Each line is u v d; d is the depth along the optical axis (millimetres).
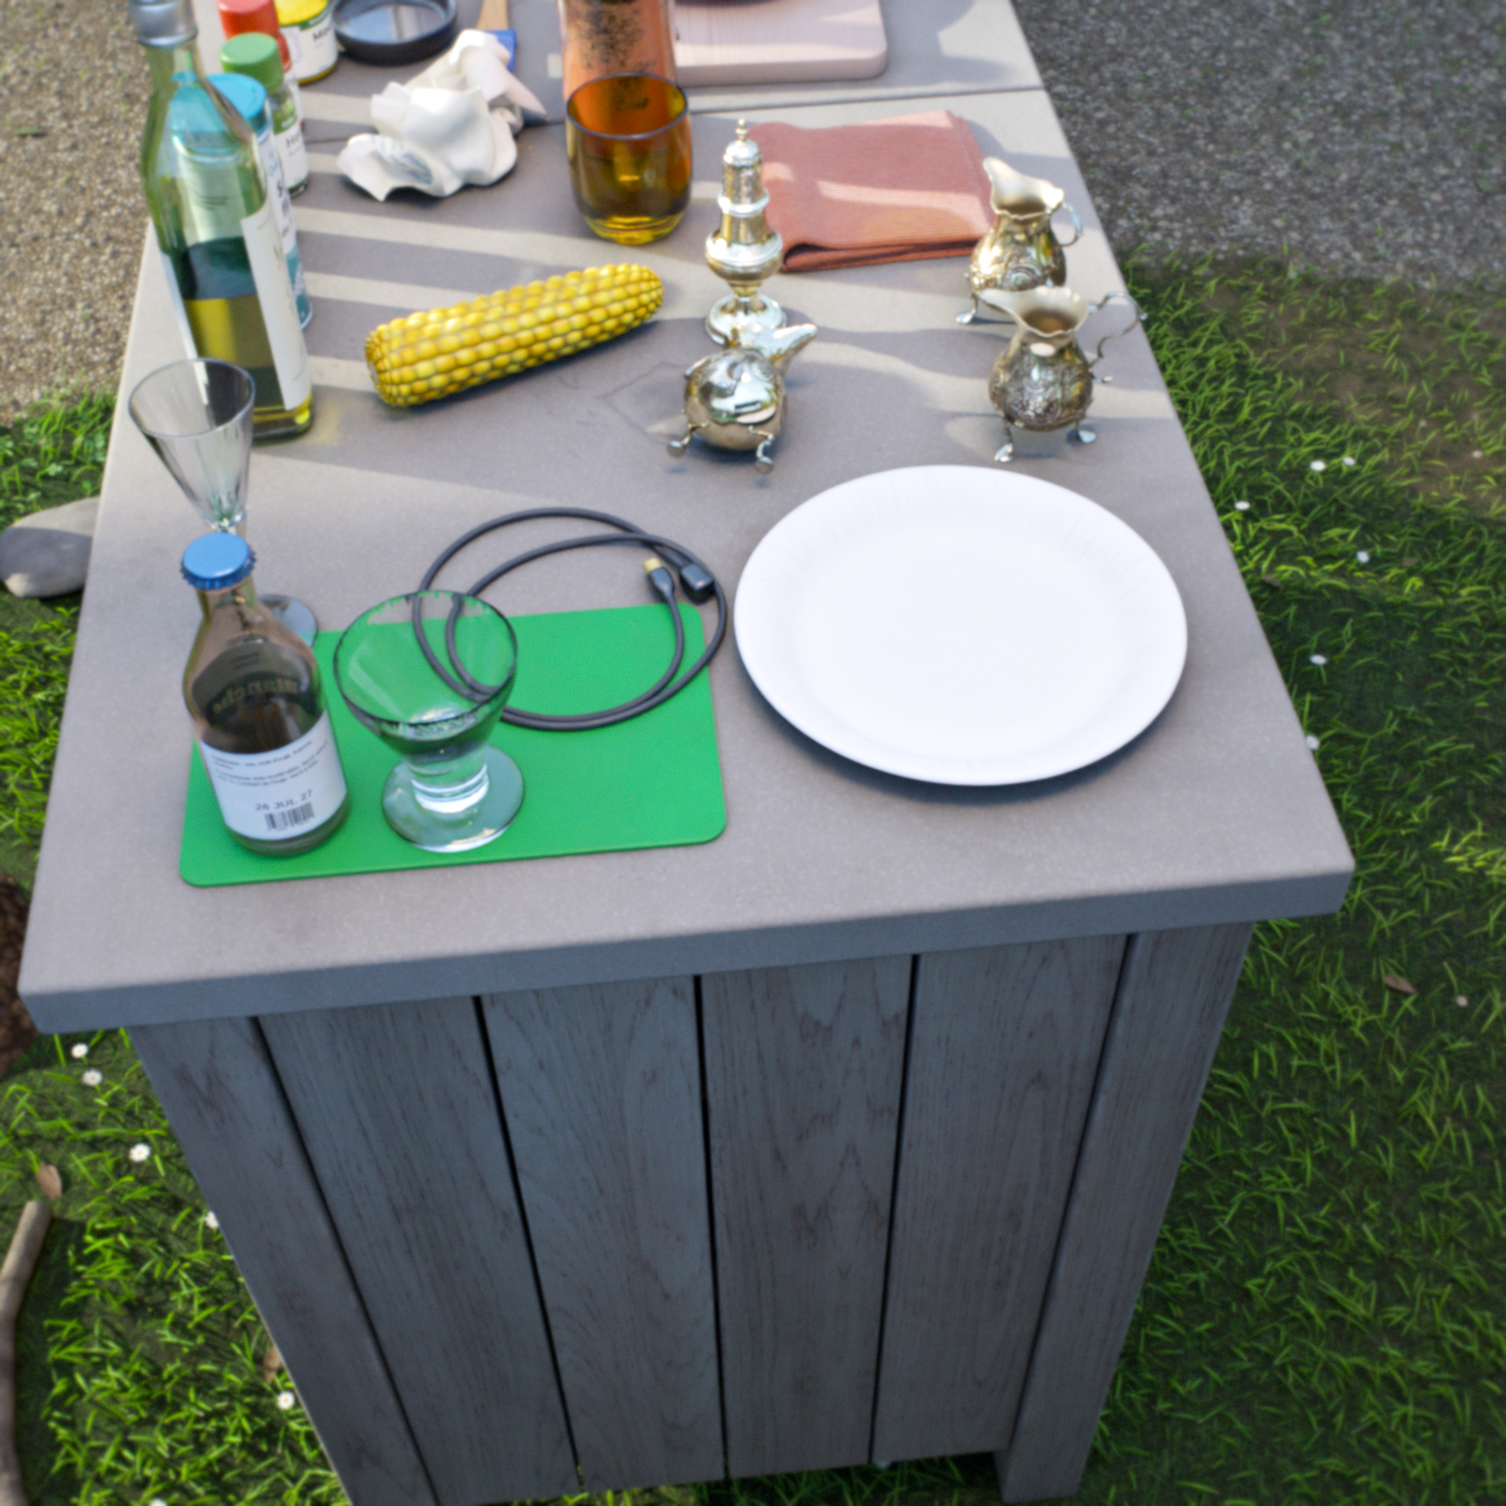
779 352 1112
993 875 905
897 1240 1204
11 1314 1666
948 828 924
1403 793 2039
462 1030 981
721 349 1172
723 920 892
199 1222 1733
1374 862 1980
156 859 922
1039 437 1112
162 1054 957
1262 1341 1645
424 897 904
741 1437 1418
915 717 969
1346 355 2529
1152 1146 1129
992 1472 1577
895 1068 1050
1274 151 2851
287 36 1353
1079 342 1169
